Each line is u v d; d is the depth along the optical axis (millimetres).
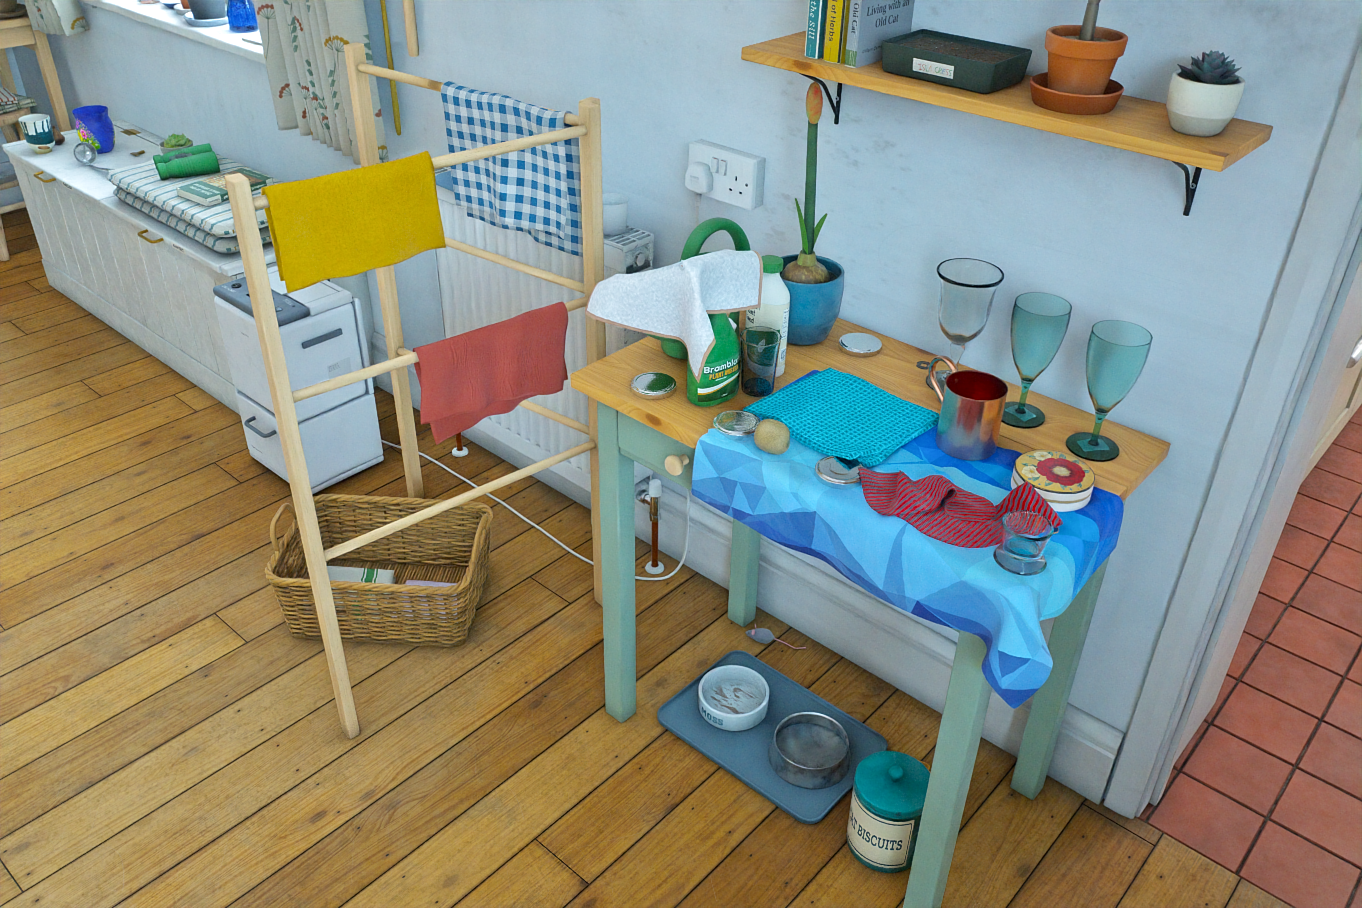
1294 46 1279
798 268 1724
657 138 2011
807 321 1727
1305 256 1347
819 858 1809
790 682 2133
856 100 1700
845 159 1756
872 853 1772
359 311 2509
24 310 3411
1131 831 1866
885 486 1439
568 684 2126
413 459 2552
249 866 1775
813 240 1715
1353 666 2211
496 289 2340
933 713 2082
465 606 2161
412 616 2155
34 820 1841
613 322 1575
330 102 2481
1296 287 1368
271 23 2524
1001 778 1955
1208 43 1339
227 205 2701
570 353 2248
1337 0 1234
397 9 2371
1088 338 1598
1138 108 1375
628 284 1537
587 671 2156
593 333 1970
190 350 2983
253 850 1800
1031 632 1263
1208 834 1864
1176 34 1358
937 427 1528
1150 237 1479
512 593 2345
